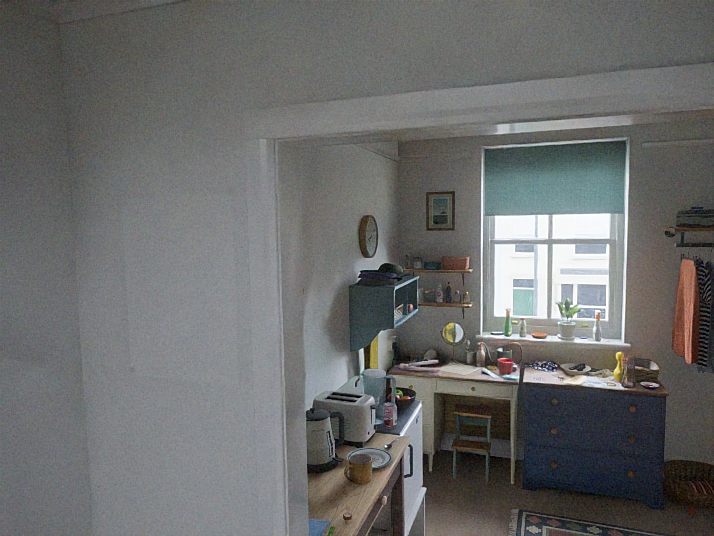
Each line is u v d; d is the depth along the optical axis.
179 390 1.182
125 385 1.234
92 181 1.212
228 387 1.137
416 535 2.929
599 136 3.606
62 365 1.222
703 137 3.403
